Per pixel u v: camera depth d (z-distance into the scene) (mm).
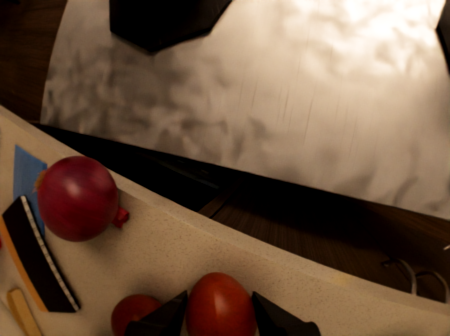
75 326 277
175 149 284
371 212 811
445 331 139
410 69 200
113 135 306
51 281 252
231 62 254
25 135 252
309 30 227
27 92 1485
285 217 401
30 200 259
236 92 257
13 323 356
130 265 222
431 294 238
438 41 181
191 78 269
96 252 234
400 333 155
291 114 245
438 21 175
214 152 271
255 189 525
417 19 186
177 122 279
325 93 232
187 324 155
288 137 248
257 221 339
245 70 252
